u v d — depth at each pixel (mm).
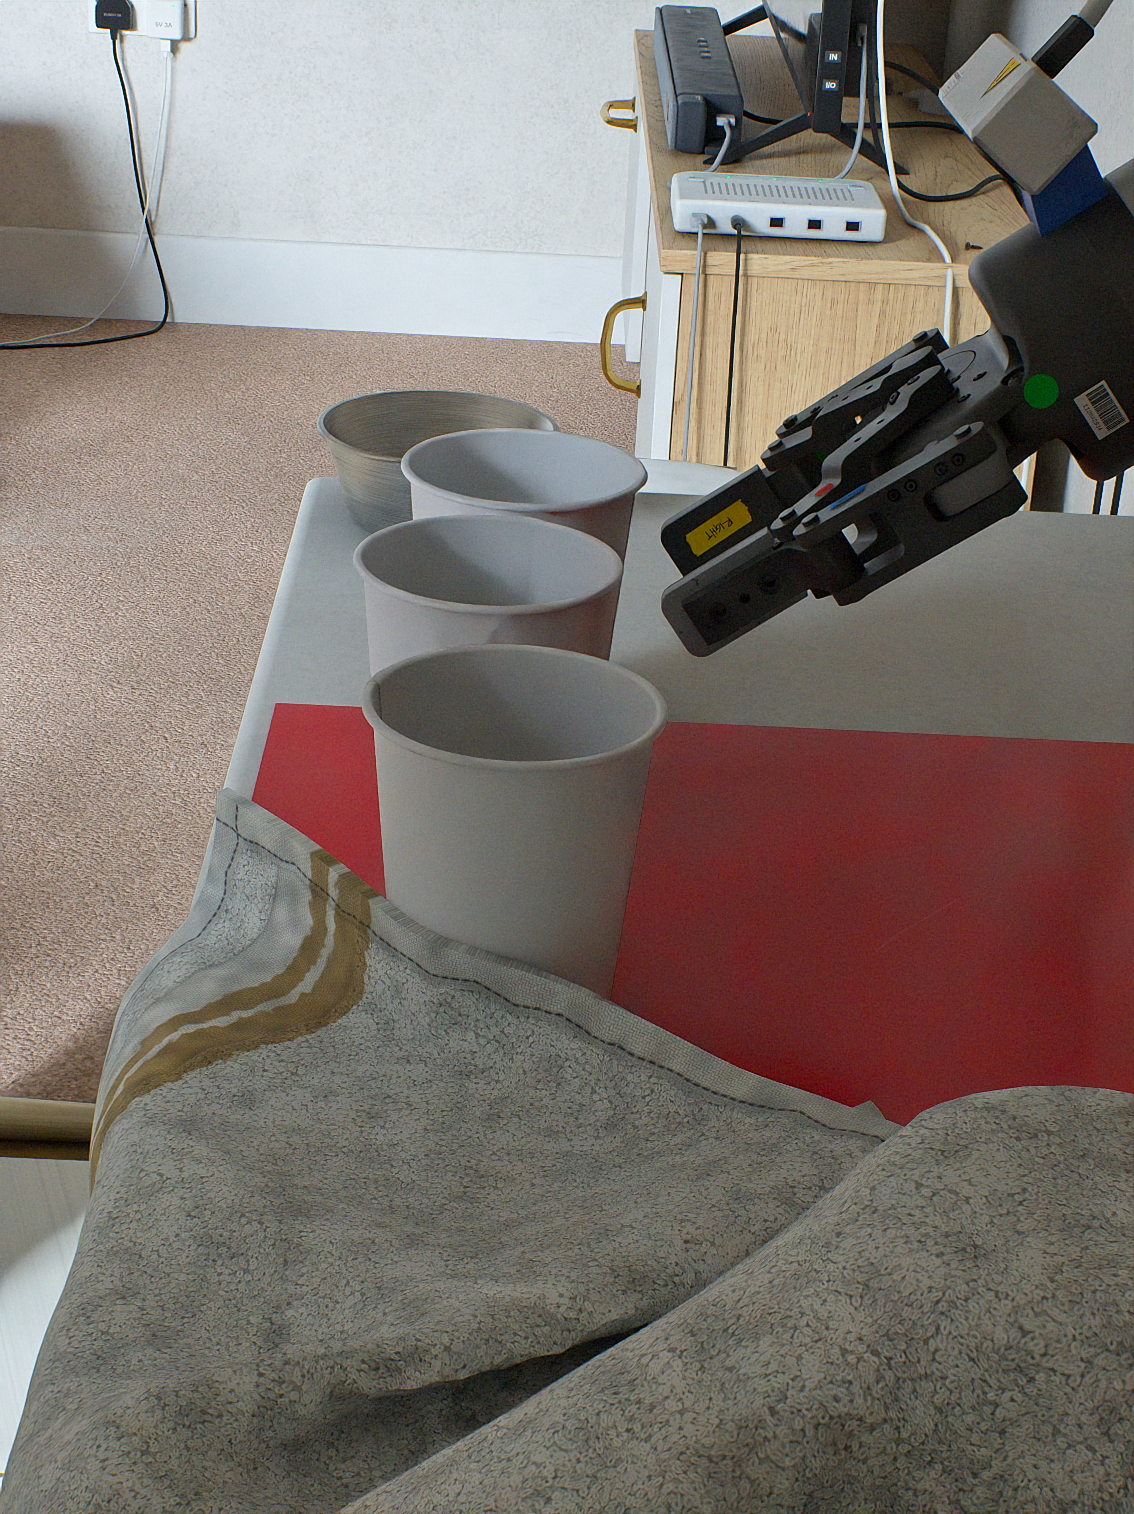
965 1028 761
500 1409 590
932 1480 446
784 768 915
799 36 2968
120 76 3834
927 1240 458
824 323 2584
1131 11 2523
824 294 2573
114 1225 648
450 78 3860
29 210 3938
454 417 1150
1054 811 894
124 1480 535
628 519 889
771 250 2568
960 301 2575
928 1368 443
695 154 2941
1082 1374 436
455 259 3951
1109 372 753
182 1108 694
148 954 2261
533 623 783
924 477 735
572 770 687
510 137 3894
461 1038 717
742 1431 445
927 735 946
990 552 1121
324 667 975
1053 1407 438
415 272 3959
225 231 3950
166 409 3606
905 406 773
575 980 722
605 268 3956
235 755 908
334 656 985
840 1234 466
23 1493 557
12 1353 1734
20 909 2321
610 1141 689
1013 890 841
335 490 1150
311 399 3679
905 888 838
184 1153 667
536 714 755
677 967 785
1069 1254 453
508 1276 609
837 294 2573
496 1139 689
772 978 782
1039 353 754
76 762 2594
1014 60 744
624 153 3903
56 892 2353
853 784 906
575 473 927
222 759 2617
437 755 683
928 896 834
